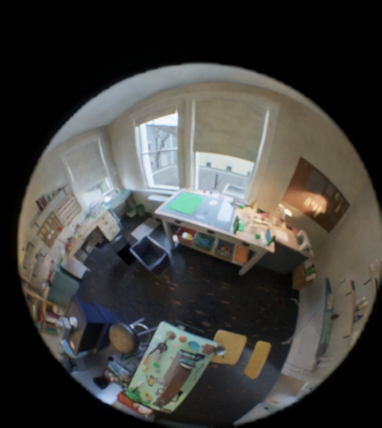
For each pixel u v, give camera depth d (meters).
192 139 0.963
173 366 0.444
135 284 1.526
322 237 1.081
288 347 0.816
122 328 0.578
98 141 0.681
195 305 1.425
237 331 1.180
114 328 0.553
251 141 0.743
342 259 0.560
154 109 0.497
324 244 1.093
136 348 0.508
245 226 1.139
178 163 1.333
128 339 0.528
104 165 1.279
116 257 1.783
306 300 1.169
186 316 1.319
